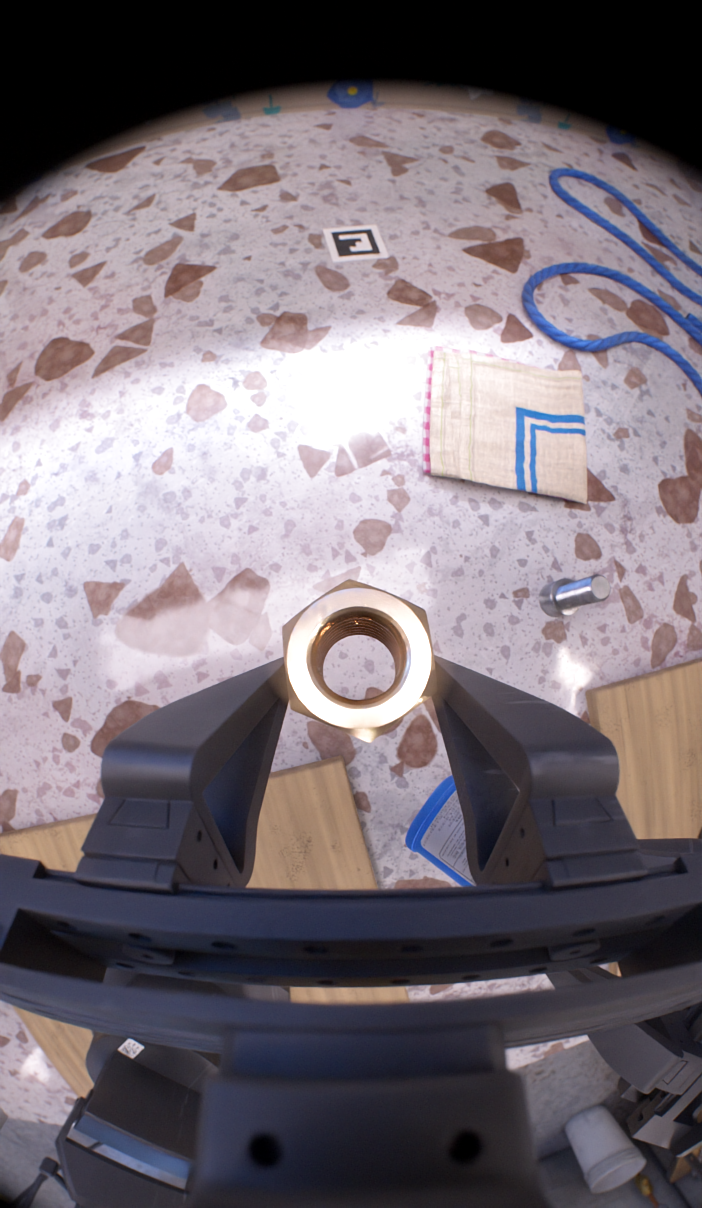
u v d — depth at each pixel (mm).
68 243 244
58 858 291
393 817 335
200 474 293
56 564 287
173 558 298
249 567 305
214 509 297
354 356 295
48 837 289
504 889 66
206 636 306
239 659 310
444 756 334
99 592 293
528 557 326
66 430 275
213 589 303
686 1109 109
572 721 86
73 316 260
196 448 290
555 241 297
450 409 302
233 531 300
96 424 278
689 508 338
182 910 59
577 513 327
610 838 68
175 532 296
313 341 290
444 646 326
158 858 64
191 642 305
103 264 255
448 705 129
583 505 327
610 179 290
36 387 265
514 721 87
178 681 307
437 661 134
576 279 304
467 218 286
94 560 290
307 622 125
